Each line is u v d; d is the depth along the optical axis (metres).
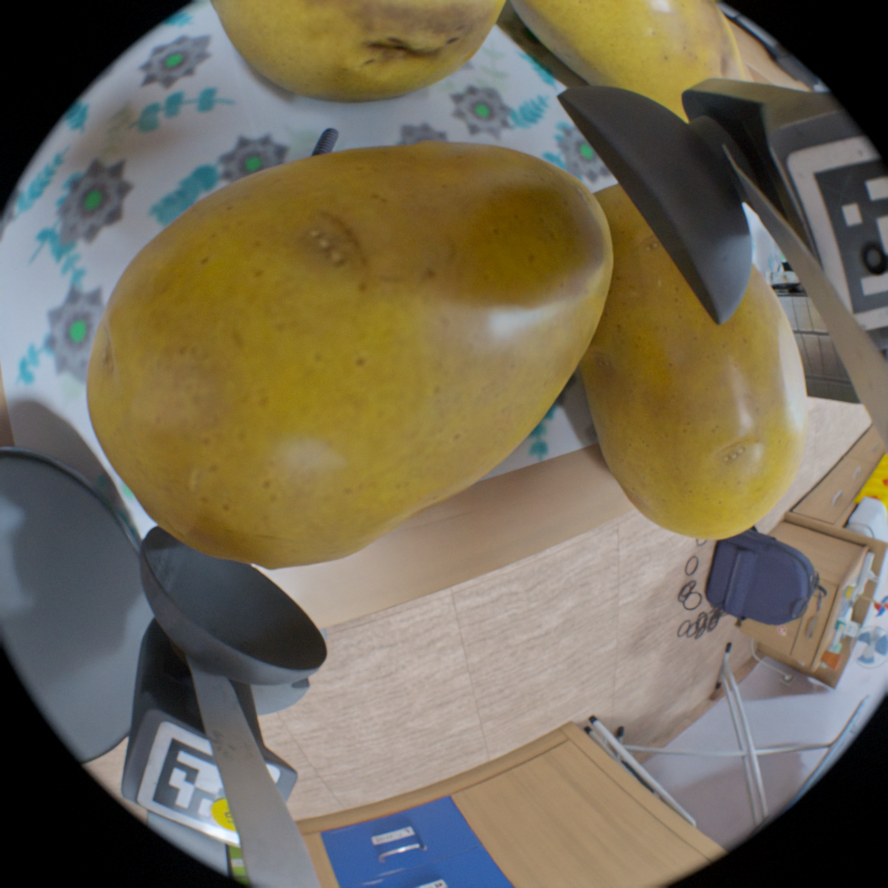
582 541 1.147
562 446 0.142
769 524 1.634
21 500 0.060
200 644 0.052
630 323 0.095
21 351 0.073
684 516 0.107
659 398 0.095
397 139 0.106
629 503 0.160
